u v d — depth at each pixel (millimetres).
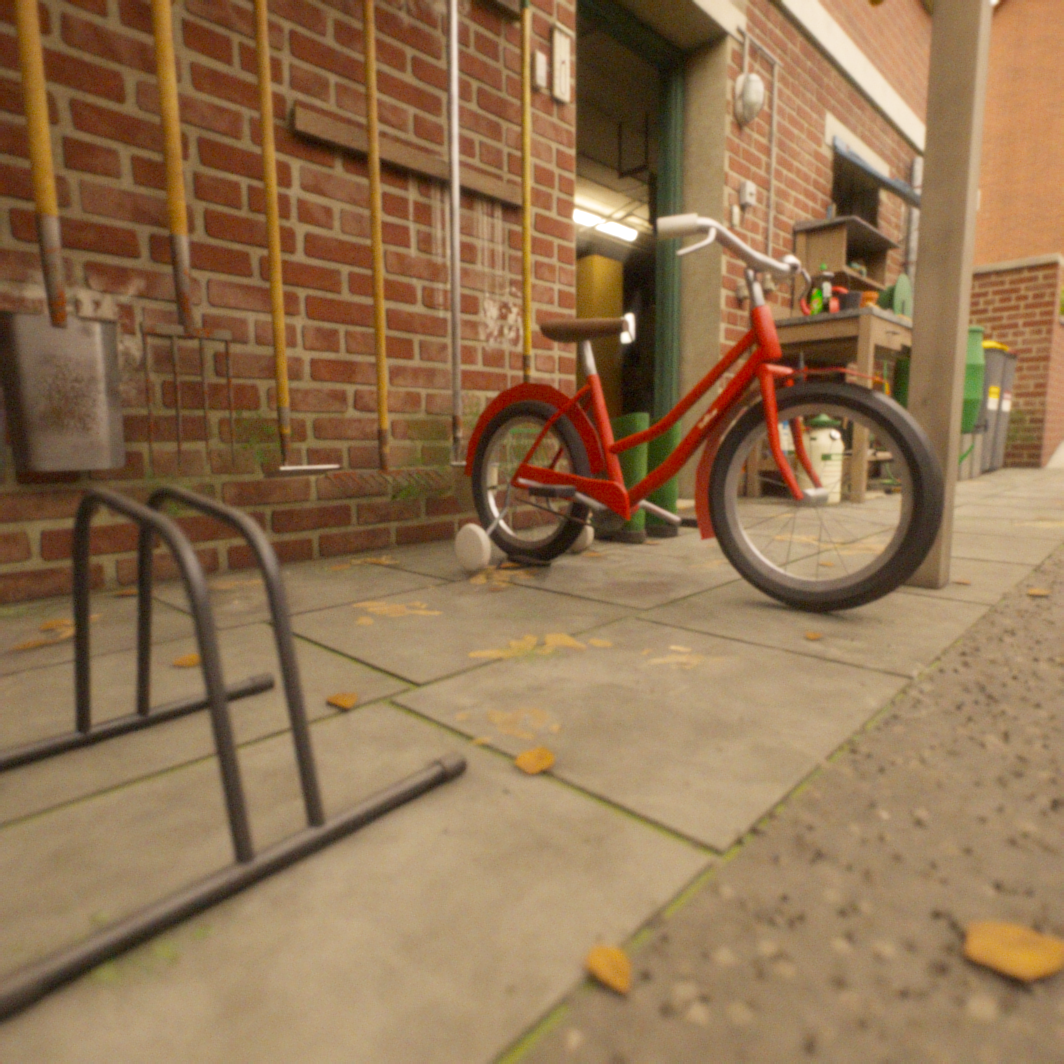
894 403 1050
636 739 687
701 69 2984
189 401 1455
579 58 3277
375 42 1699
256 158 1512
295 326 1612
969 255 1272
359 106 1682
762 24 3081
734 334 3144
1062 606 1195
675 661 924
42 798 585
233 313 1509
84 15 1266
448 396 1962
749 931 423
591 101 3699
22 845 518
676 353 3189
